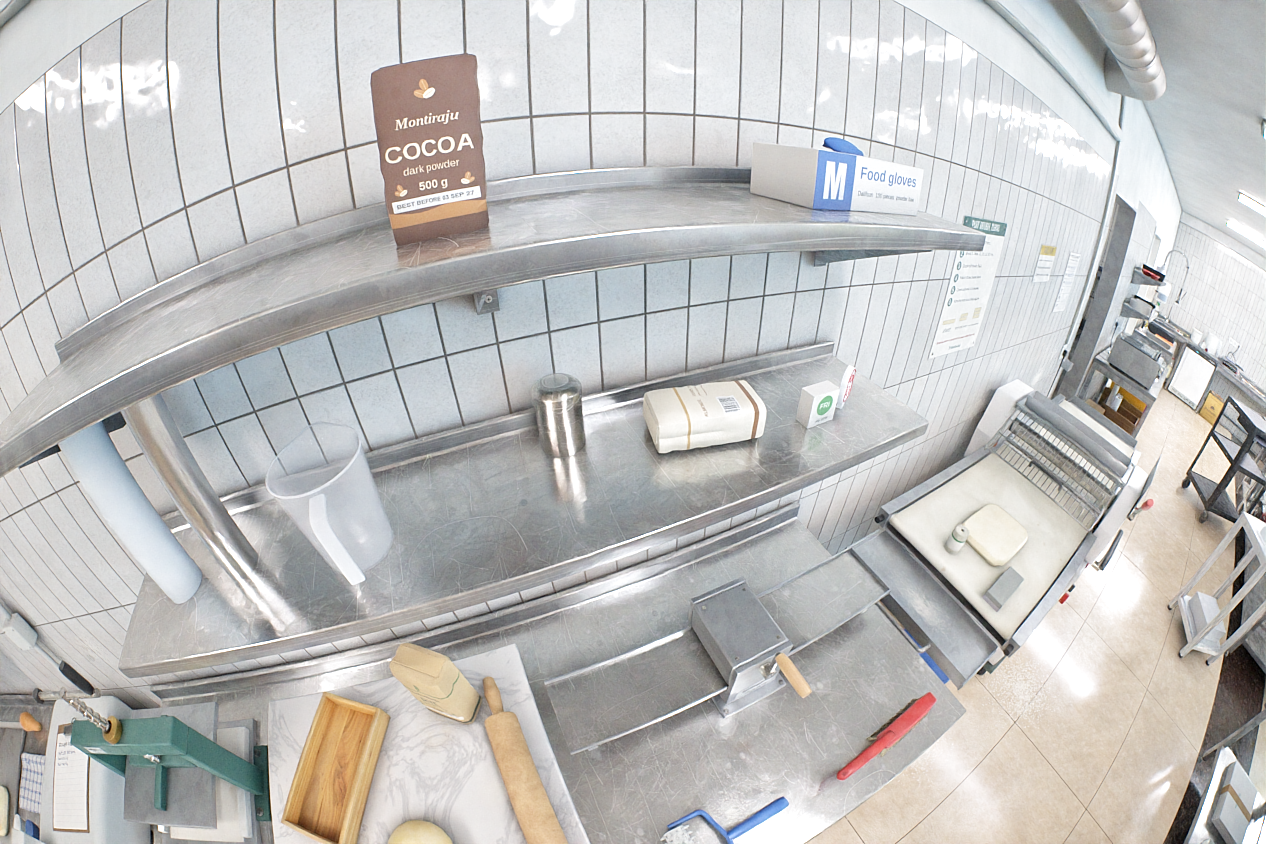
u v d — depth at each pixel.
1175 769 0.745
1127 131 1.132
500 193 0.485
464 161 0.309
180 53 0.192
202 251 0.345
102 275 0.262
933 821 1.072
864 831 1.104
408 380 0.582
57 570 0.327
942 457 1.595
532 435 0.679
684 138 0.557
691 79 0.508
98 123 0.160
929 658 1.410
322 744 0.610
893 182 0.479
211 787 0.387
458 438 0.644
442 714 0.701
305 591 0.425
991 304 1.173
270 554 0.460
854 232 0.409
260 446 0.512
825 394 0.669
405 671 0.618
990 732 1.309
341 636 0.405
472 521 0.535
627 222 0.343
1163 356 2.959
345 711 0.681
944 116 0.699
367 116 0.374
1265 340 2.191
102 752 0.248
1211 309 3.079
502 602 0.922
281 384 0.489
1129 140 1.185
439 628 0.865
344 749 0.614
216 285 0.339
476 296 0.460
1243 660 0.919
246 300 0.256
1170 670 1.181
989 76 0.675
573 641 0.915
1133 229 1.766
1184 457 2.678
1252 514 1.574
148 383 0.194
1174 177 1.977
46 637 0.317
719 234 0.351
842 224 0.398
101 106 0.151
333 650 0.782
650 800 0.642
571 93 0.464
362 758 0.580
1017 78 0.708
